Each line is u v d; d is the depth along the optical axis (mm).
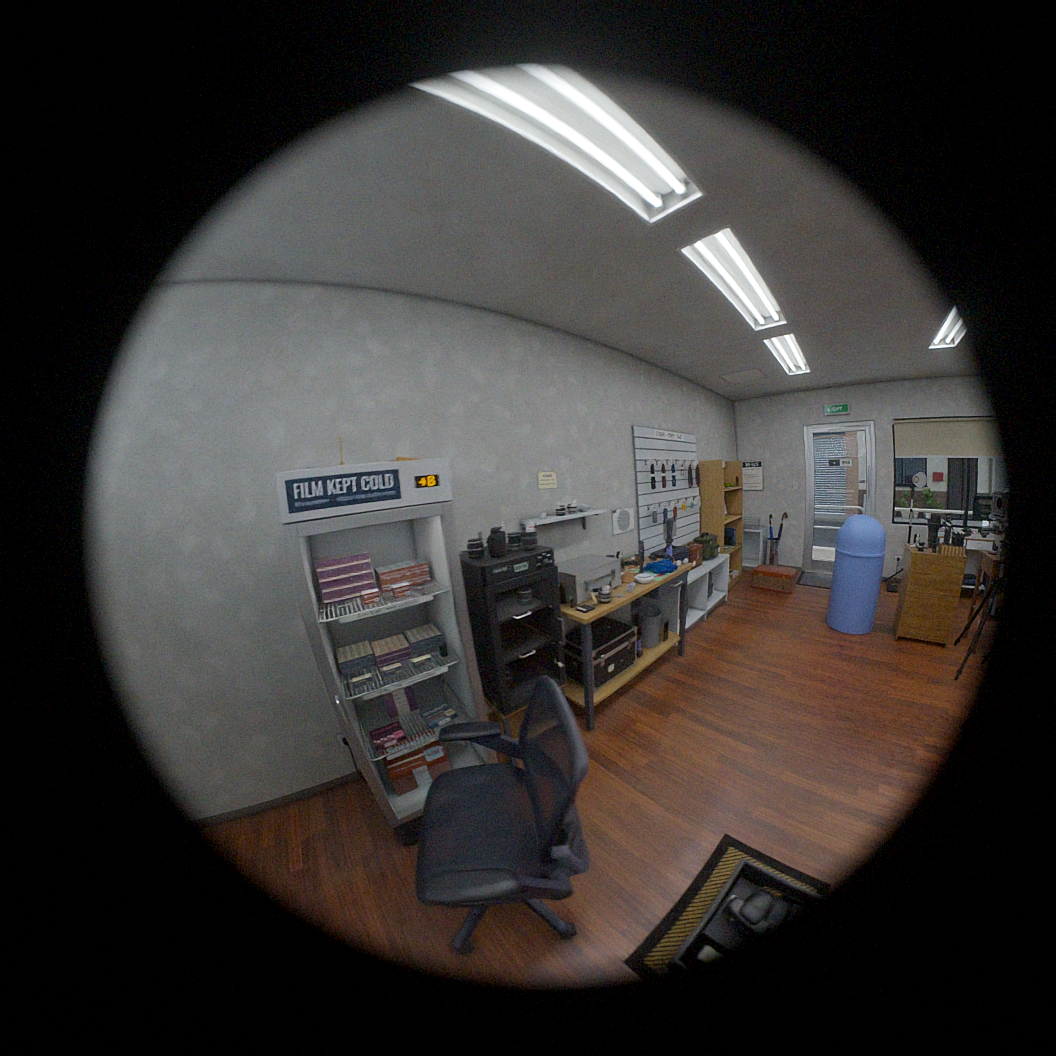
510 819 748
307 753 1129
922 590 1566
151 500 732
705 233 972
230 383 896
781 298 1389
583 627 1570
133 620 674
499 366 1714
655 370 2748
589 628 1573
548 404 1961
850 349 1891
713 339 2099
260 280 879
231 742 901
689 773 1245
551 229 999
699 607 2896
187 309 708
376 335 1268
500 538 1387
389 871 805
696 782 1182
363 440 1296
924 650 1488
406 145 521
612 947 535
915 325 1235
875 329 1465
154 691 703
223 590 940
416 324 1383
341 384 1202
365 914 604
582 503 2204
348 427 1247
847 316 1408
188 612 838
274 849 759
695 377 3105
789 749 1207
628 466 2520
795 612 2660
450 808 783
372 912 618
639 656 2120
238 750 917
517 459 1842
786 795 960
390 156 545
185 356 750
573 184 761
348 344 1193
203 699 847
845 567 2088
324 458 1193
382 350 1298
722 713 1615
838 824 721
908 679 1311
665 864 816
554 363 1970
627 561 2357
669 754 1396
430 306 1414
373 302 1230
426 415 1477
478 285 1362
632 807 1116
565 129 549
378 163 558
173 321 681
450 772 940
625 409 2466
